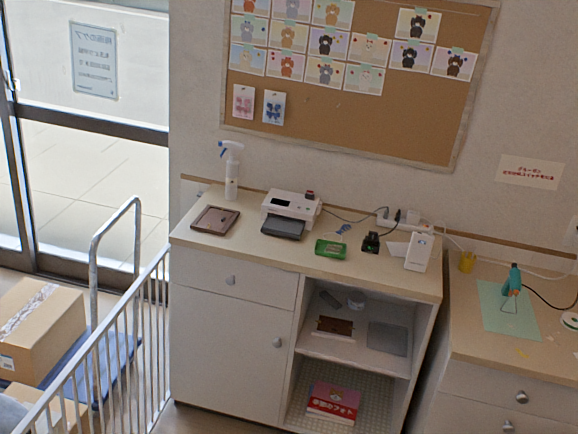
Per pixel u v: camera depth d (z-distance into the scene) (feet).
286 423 6.998
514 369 5.117
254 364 6.578
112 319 5.067
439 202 6.515
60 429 4.819
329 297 7.148
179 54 6.379
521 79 5.689
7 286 9.141
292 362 6.450
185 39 6.281
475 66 5.698
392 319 6.992
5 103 7.980
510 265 6.542
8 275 9.385
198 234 6.000
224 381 6.826
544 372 5.068
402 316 7.065
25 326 6.921
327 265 5.762
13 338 6.726
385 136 6.254
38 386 6.960
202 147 6.874
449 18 5.543
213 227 6.078
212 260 5.994
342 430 6.999
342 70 6.015
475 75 5.720
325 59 6.000
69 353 7.487
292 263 5.726
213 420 7.304
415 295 5.567
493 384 5.313
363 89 6.060
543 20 5.396
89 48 7.452
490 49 5.622
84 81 7.700
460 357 5.190
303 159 6.646
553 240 6.421
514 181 6.195
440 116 6.014
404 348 6.492
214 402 7.046
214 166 6.962
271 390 6.718
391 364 6.302
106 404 7.336
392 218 6.602
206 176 7.055
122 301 5.273
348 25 5.784
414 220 6.473
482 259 6.584
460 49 5.651
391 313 7.093
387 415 7.284
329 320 6.779
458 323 5.542
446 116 5.999
